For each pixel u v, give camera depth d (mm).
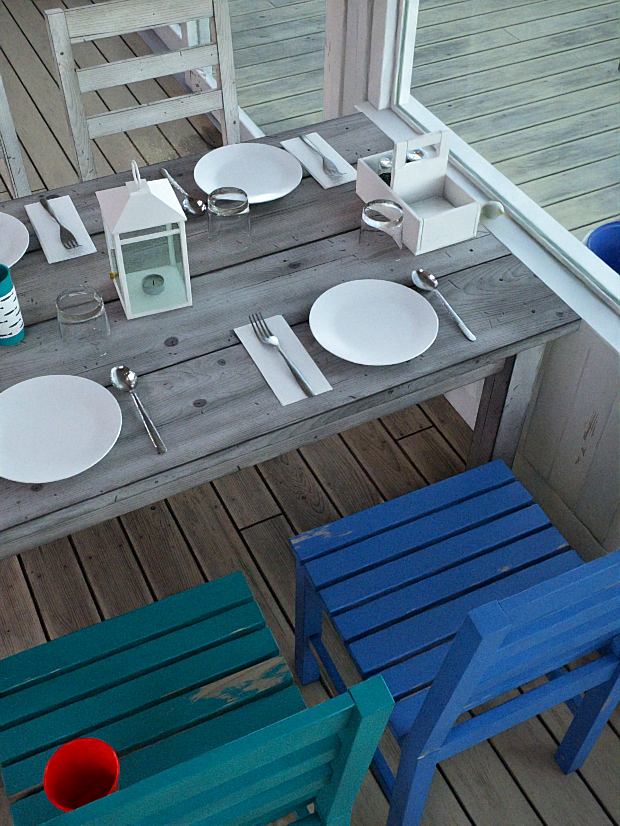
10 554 1359
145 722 1373
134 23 2100
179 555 2123
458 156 2184
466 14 4100
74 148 2207
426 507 1658
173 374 1447
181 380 1439
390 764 1803
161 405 1401
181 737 1360
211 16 2171
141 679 1420
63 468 1299
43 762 1329
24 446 1331
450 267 1648
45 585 2062
